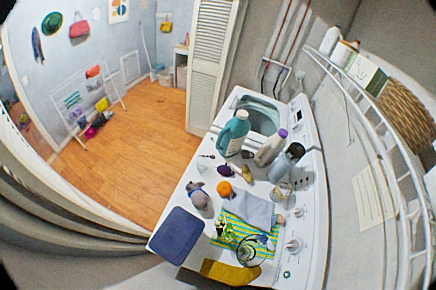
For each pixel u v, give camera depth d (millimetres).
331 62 488
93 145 1555
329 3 572
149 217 1237
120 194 1294
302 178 658
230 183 675
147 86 2623
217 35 1008
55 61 799
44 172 188
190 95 1551
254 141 897
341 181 570
